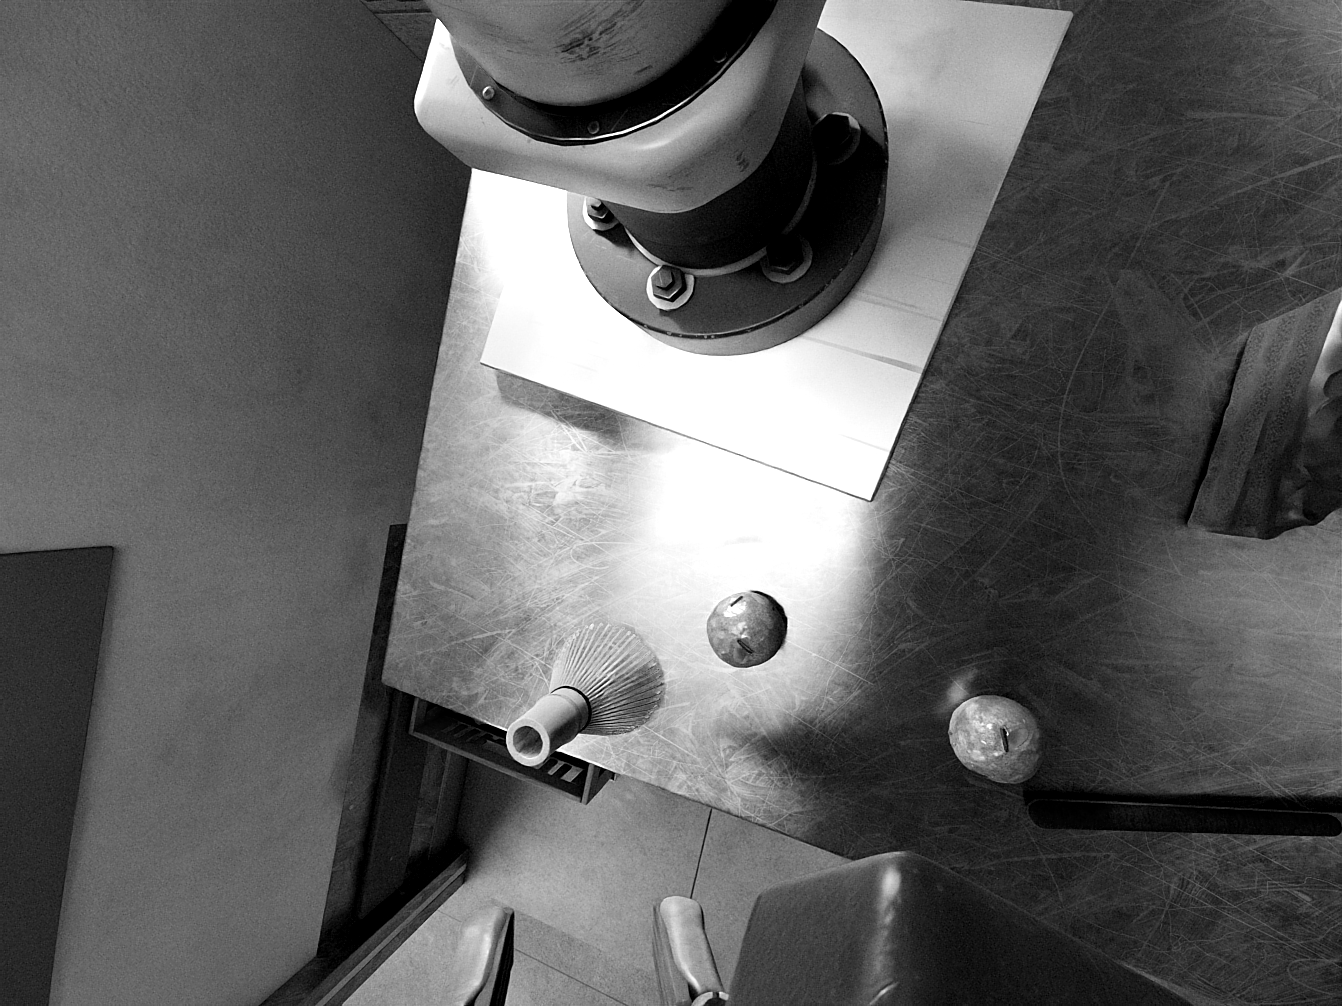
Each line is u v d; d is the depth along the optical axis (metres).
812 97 0.301
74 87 0.566
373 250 0.911
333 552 0.968
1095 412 0.318
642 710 0.377
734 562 0.378
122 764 0.737
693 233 0.270
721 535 0.380
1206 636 0.305
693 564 0.386
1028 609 0.329
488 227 0.428
